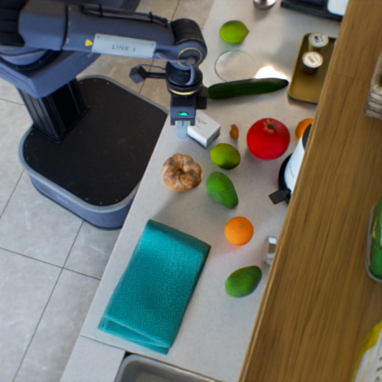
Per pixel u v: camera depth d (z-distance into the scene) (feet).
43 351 6.807
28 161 6.896
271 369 1.614
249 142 4.281
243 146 4.504
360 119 1.931
